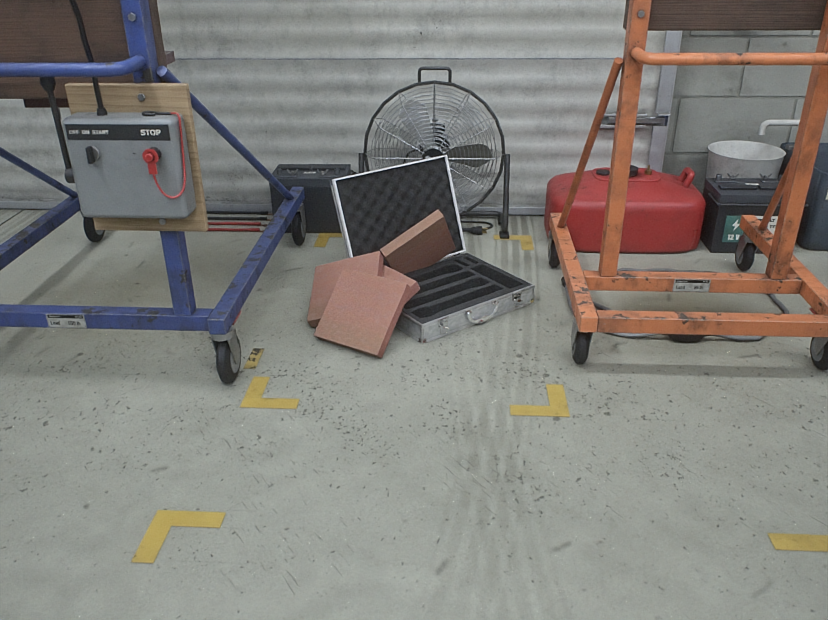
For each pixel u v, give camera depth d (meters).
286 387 1.782
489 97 2.645
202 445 1.588
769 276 1.899
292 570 1.279
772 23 1.659
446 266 2.269
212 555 1.311
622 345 1.940
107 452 1.570
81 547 1.331
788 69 2.624
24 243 2.141
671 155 2.788
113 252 2.528
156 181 1.442
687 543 1.324
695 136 2.751
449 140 2.590
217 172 2.835
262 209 2.851
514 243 2.558
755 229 2.200
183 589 1.245
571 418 1.659
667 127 2.632
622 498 1.428
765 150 2.688
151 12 1.448
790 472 1.490
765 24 1.661
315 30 2.592
